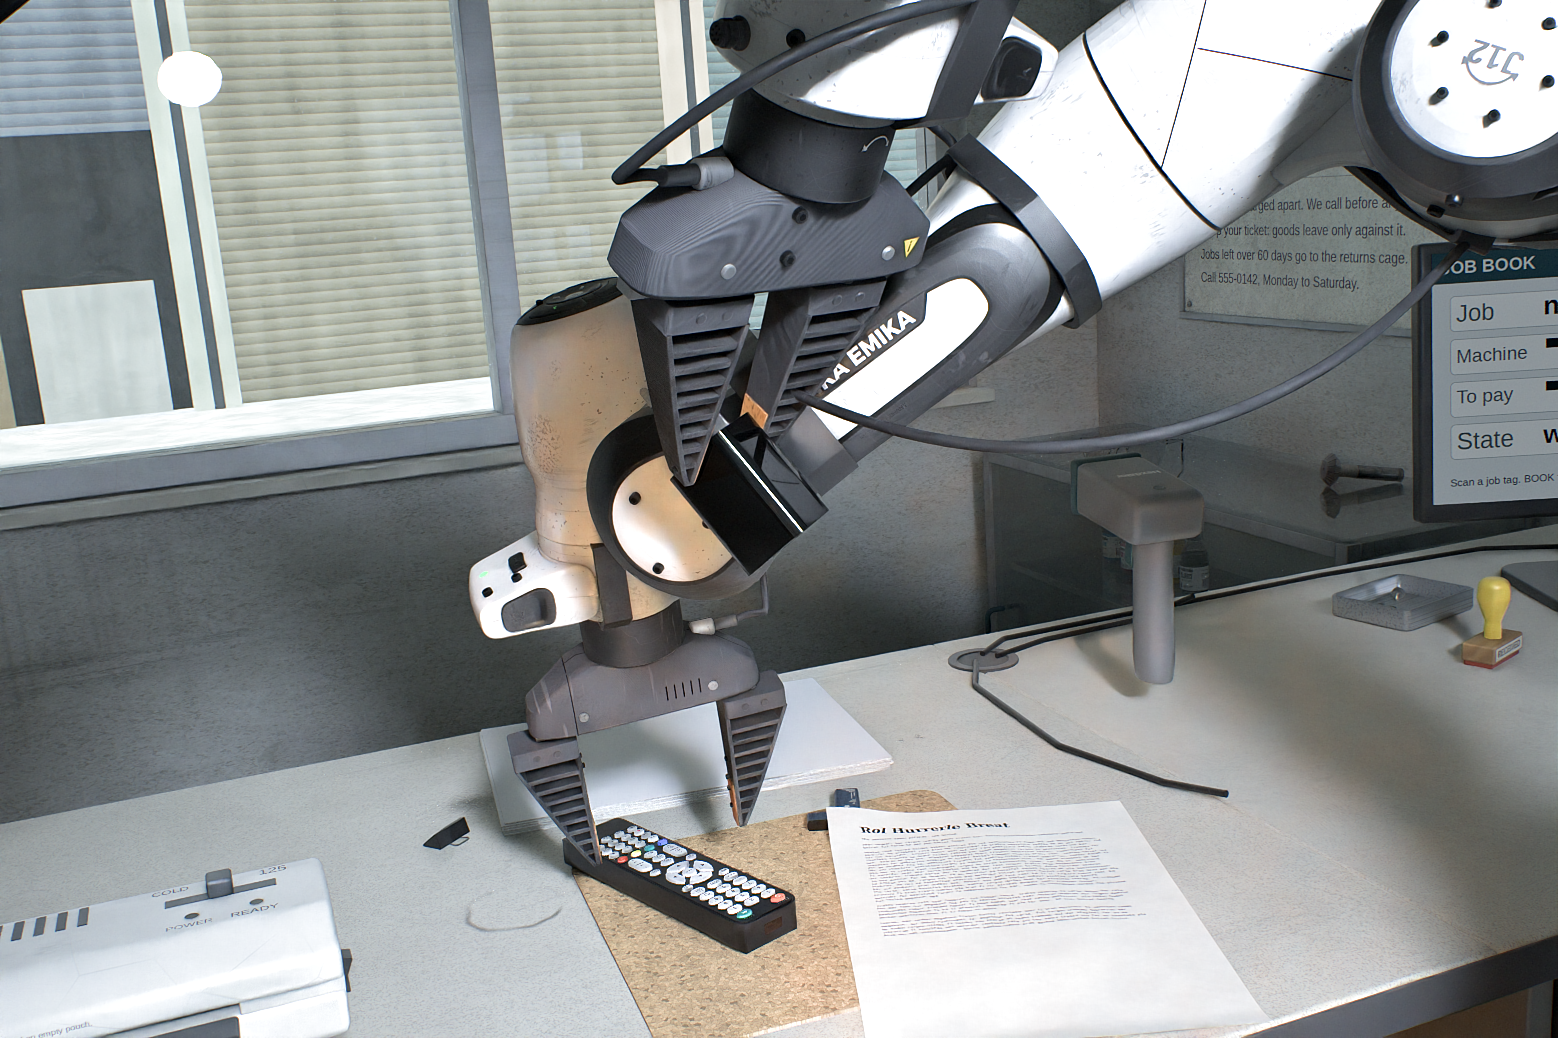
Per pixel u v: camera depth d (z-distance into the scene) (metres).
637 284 0.532
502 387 2.526
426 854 1.052
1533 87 0.508
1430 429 1.434
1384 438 2.243
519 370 0.788
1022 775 1.118
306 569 2.428
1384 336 2.214
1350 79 0.614
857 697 1.313
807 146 0.521
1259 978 0.819
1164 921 0.886
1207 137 0.625
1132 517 1.153
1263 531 2.008
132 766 2.381
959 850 0.993
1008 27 0.527
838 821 1.035
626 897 0.960
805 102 0.499
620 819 1.030
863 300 0.608
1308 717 1.194
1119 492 1.171
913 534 2.839
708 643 0.883
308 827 1.114
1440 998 0.818
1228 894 0.915
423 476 2.472
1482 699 1.206
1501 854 0.942
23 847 1.114
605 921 0.930
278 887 0.850
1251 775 1.089
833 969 0.854
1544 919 0.860
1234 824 1.011
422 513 2.483
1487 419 1.429
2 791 2.315
